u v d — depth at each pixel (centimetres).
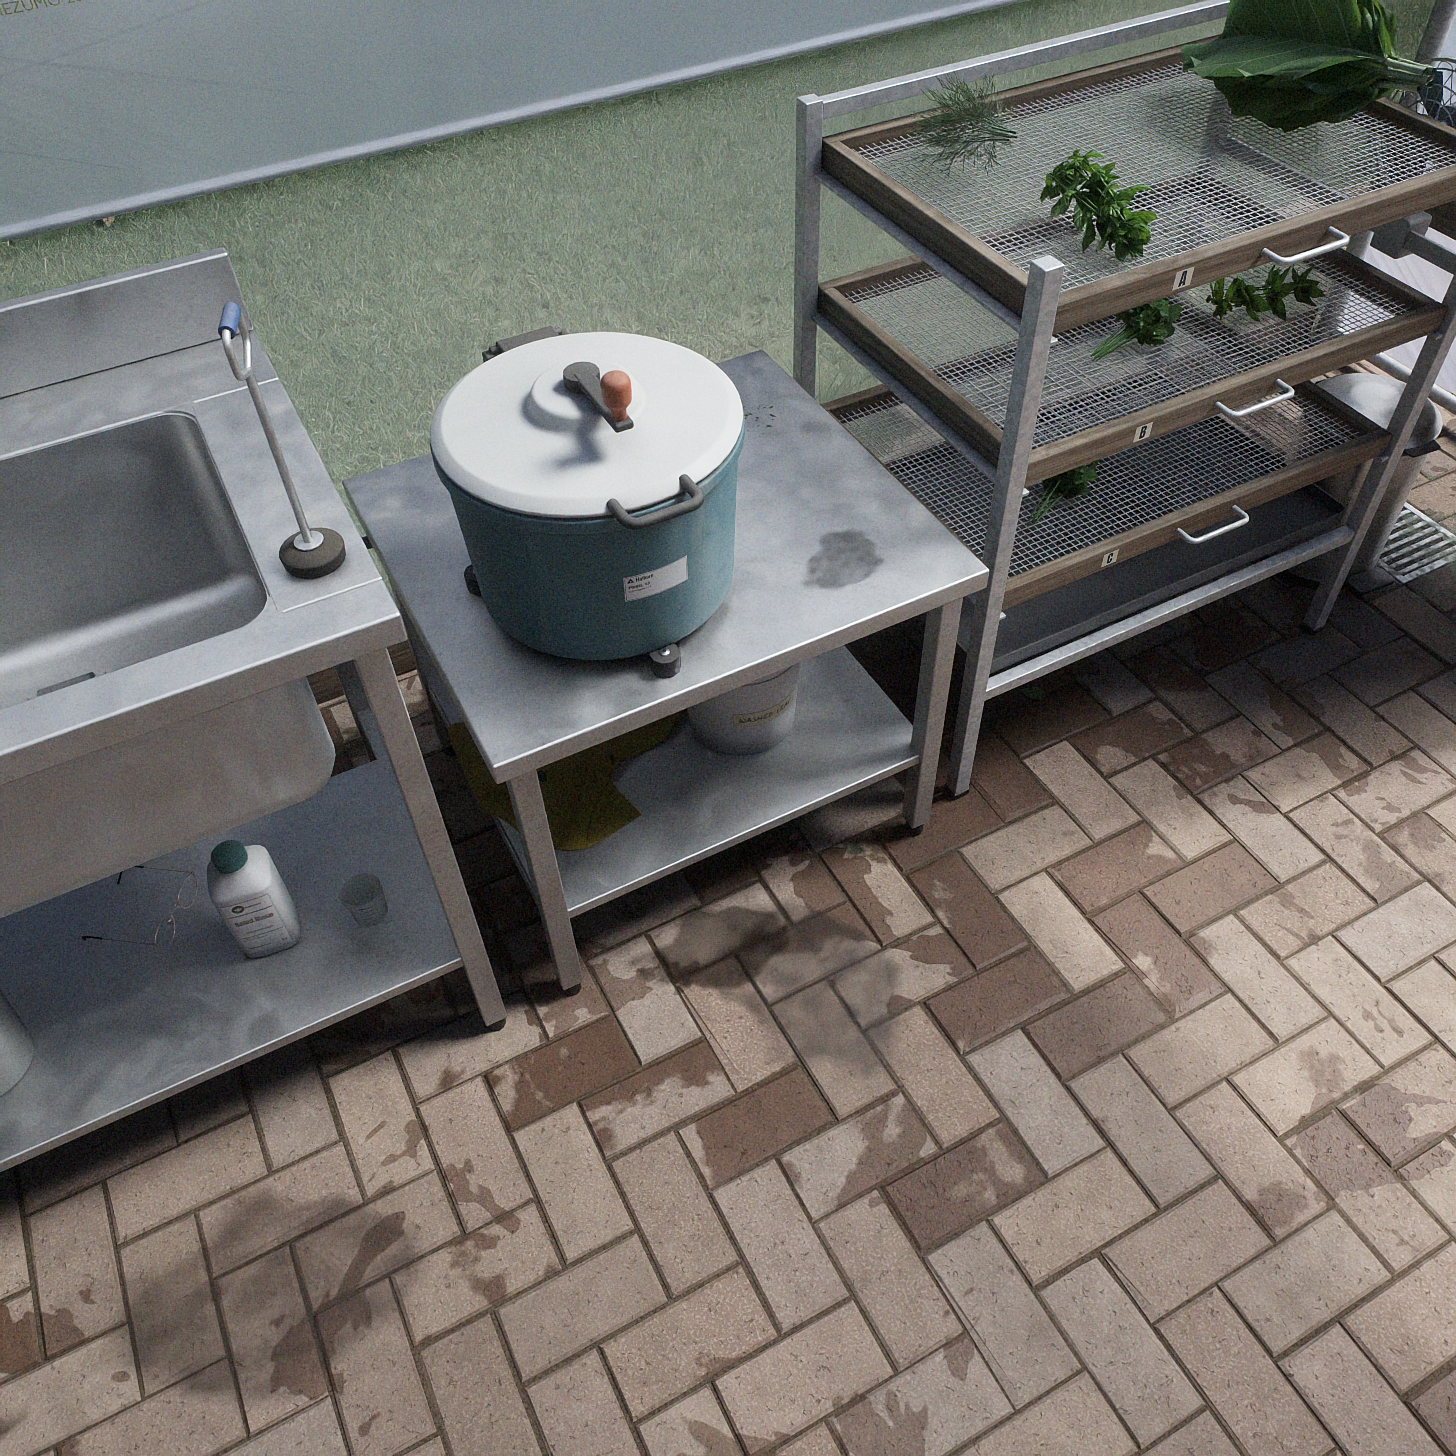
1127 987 198.5
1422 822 218.7
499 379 154.8
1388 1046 190.6
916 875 213.8
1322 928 204.8
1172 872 213.3
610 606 151.3
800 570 173.8
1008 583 192.0
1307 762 228.4
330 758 148.3
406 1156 182.8
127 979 178.2
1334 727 234.0
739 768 201.8
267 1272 171.9
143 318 159.0
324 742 146.4
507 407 150.1
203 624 170.8
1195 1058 190.0
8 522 154.5
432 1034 195.7
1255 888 210.4
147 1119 187.5
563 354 158.2
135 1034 172.3
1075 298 156.2
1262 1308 165.8
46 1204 179.4
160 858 192.5
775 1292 168.7
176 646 168.0
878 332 196.6
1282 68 178.6
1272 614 254.9
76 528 159.2
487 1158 182.1
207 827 143.6
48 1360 165.5
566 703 157.9
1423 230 204.3
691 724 206.1
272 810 147.4
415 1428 158.6
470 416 149.8
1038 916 207.7
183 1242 175.1
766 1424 158.0
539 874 173.5
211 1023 173.2
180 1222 176.9
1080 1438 156.1
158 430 155.8
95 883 189.6
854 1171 179.6
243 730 136.6
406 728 142.9
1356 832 217.6
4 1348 166.3
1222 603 257.3
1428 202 177.3
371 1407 160.4
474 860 218.1
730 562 163.8
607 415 140.7
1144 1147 180.8
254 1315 168.2
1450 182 176.6
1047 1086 187.5
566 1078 190.3
